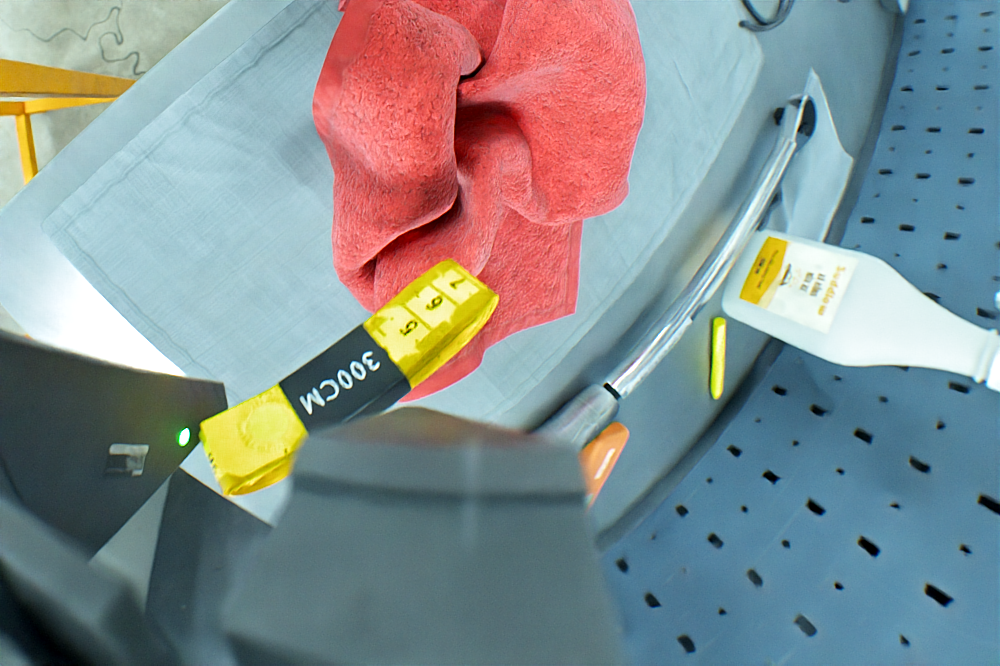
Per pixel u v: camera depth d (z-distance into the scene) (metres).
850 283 0.123
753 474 0.150
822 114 0.227
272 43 0.205
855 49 0.241
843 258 0.136
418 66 0.139
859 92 0.240
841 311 0.120
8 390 0.055
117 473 0.069
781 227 0.215
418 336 0.099
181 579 0.476
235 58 0.204
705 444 0.226
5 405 0.053
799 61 0.230
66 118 1.078
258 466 0.080
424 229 0.183
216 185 0.202
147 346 0.198
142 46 1.093
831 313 0.126
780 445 0.149
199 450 0.198
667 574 0.139
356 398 0.092
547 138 0.189
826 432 0.125
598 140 0.167
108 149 0.200
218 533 0.560
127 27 1.092
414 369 0.094
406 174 0.148
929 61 0.187
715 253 0.197
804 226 0.222
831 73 0.235
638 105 0.152
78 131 1.079
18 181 1.066
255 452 0.084
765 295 0.179
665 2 0.219
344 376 0.098
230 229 0.201
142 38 1.093
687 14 0.220
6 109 0.859
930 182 0.147
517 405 0.207
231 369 0.199
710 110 0.219
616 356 0.212
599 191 0.169
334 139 0.181
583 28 0.147
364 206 0.168
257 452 0.084
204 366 0.199
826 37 0.236
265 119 0.203
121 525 0.064
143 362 0.198
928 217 0.138
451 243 0.160
